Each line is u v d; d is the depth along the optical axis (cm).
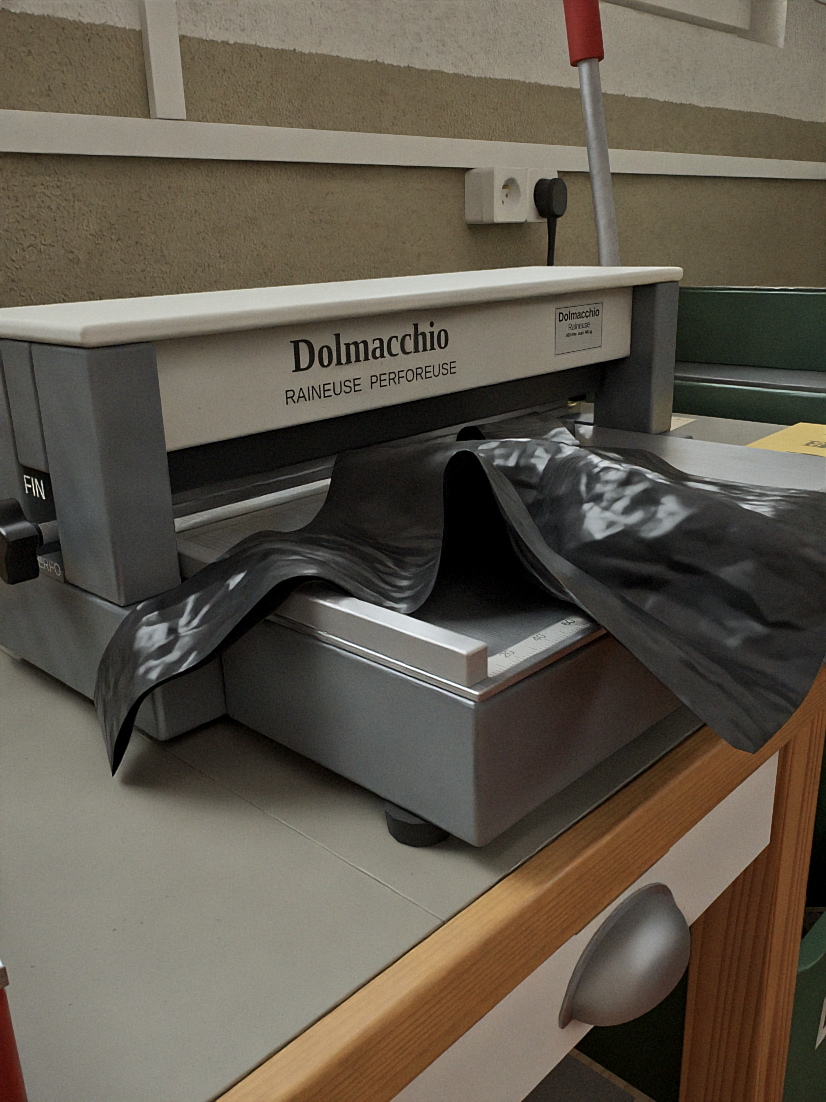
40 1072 28.3
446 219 118.0
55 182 82.6
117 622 43.8
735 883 64.9
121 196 87.2
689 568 39.4
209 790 42.4
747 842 57.4
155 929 34.0
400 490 50.1
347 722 39.3
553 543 44.4
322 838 38.8
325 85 101.0
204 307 46.4
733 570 38.4
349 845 38.3
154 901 35.4
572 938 43.5
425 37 109.8
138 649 41.3
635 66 140.1
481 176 117.1
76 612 46.7
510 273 70.5
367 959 32.2
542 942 36.1
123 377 41.0
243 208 96.7
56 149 80.9
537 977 41.8
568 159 131.0
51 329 41.0
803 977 78.5
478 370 60.9
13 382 45.3
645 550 40.2
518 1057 42.0
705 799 44.8
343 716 39.4
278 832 39.2
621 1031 89.2
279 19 95.5
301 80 98.7
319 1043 29.0
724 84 159.0
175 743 46.4
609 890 39.4
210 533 52.5
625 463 55.4
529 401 68.7
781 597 37.5
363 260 109.6
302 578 39.0
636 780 42.1
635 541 40.4
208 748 45.8
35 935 33.8
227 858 37.7
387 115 108.0
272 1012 30.2
